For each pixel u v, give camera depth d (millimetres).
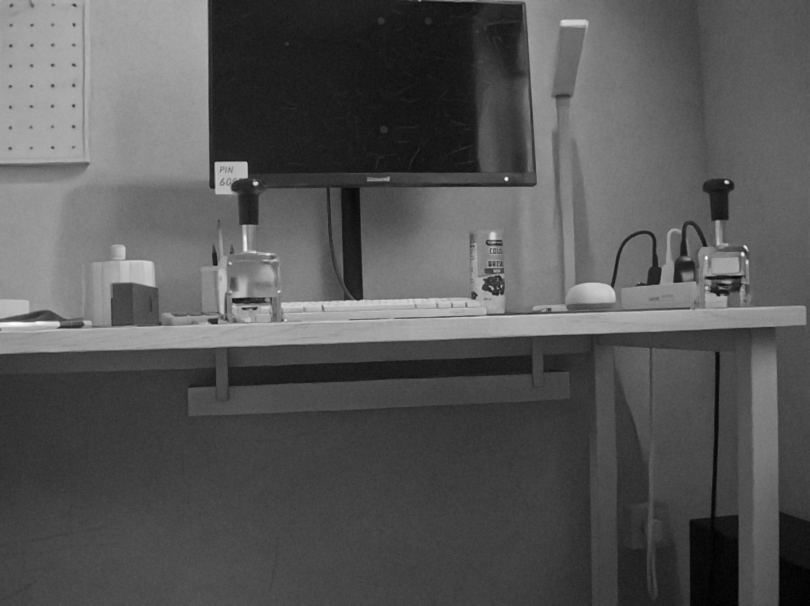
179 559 1701
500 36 1568
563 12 1851
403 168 1522
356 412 1764
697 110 1899
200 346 1031
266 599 1728
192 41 1721
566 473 1835
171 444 1703
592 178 1855
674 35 1893
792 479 1620
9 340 994
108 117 1692
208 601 1709
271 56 1497
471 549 1799
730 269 1205
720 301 1304
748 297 1212
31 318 1343
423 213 1793
